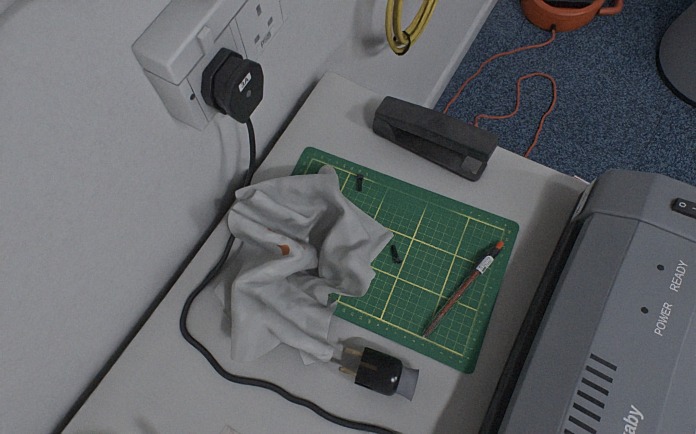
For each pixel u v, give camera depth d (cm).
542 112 165.5
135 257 50.9
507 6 182.0
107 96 38.1
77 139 37.5
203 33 38.7
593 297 47.0
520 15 180.4
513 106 166.6
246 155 62.0
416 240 57.5
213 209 60.8
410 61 115.5
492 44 176.1
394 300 54.8
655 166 157.5
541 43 175.8
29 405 48.2
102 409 51.5
